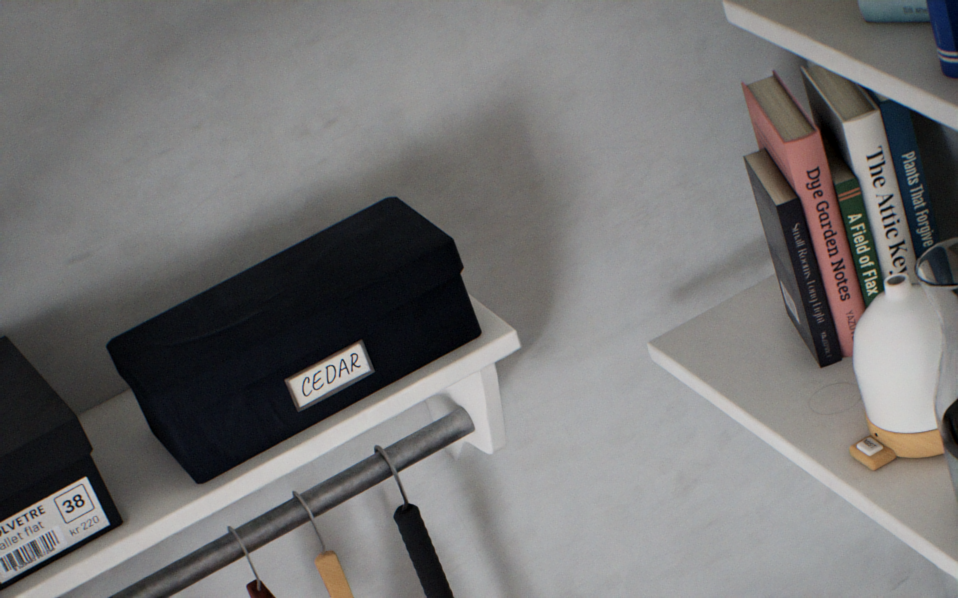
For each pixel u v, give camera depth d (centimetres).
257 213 237.5
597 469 267.8
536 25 242.4
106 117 226.8
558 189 251.2
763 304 253.1
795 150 227.8
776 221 233.6
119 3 222.9
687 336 252.4
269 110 233.6
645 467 270.6
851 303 237.5
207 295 226.9
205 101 230.4
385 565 260.8
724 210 261.2
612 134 251.3
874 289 237.1
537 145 248.0
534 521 267.0
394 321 222.5
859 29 200.8
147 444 229.3
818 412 234.8
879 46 197.4
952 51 188.0
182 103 229.5
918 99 190.3
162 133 229.9
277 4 229.6
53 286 231.4
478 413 237.5
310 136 236.6
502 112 244.7
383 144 240.4
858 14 203.0
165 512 218.9
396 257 222.0
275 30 230.6
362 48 235.2
